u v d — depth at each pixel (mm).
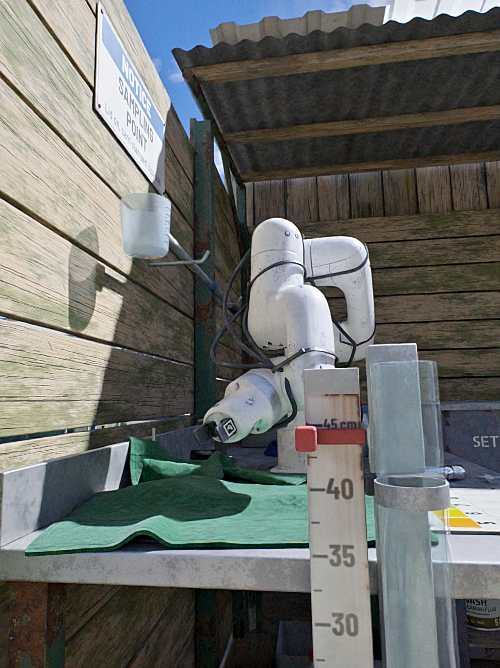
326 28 2847
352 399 374
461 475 739
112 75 928
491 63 1667
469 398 2397
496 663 1802
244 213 2652
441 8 2756
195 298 1526
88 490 615
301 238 704
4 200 610
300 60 1551
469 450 1749
